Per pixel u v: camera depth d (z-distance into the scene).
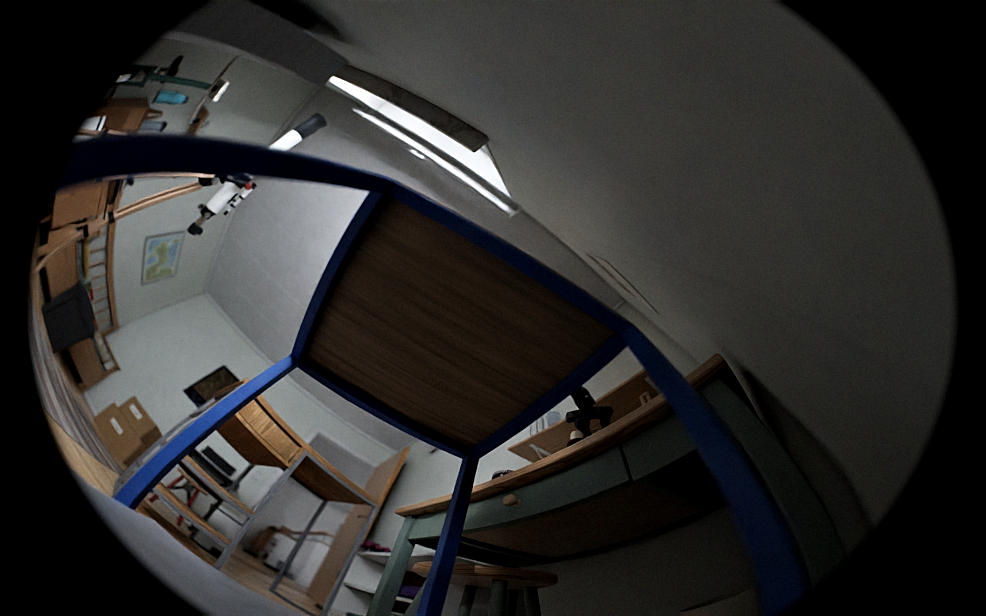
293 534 2.908
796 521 0.092
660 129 0.104
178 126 0.725
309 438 2.464
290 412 2.554
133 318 1.400
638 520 0.473
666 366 0.273
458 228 0.371
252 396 0.361
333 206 2.101
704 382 0.413
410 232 0.404
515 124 0.259
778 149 0.051
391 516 1.734
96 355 0.621
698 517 0.453
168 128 0.645
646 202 0.215
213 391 1.936
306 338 0.470
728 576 0.210
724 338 0.359
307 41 0.130
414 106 0.391
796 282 0.103
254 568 0.729
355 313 0.465
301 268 2.347
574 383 0.443
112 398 0.747
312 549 1.842
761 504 0.080
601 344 0.440
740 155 0.074
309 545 1.993
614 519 0.469
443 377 0.493
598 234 0.565
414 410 0.534
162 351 1.627
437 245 0.408
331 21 0.117
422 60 0.187
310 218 2.156
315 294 0.432
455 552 0.300
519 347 0.456
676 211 0.182
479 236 0.373
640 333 0.371
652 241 0.304
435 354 0.477
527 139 0.289
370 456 2.848
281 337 2.691
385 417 0.519
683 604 0.200
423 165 1.924
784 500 0.135
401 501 1.886
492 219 2.041
